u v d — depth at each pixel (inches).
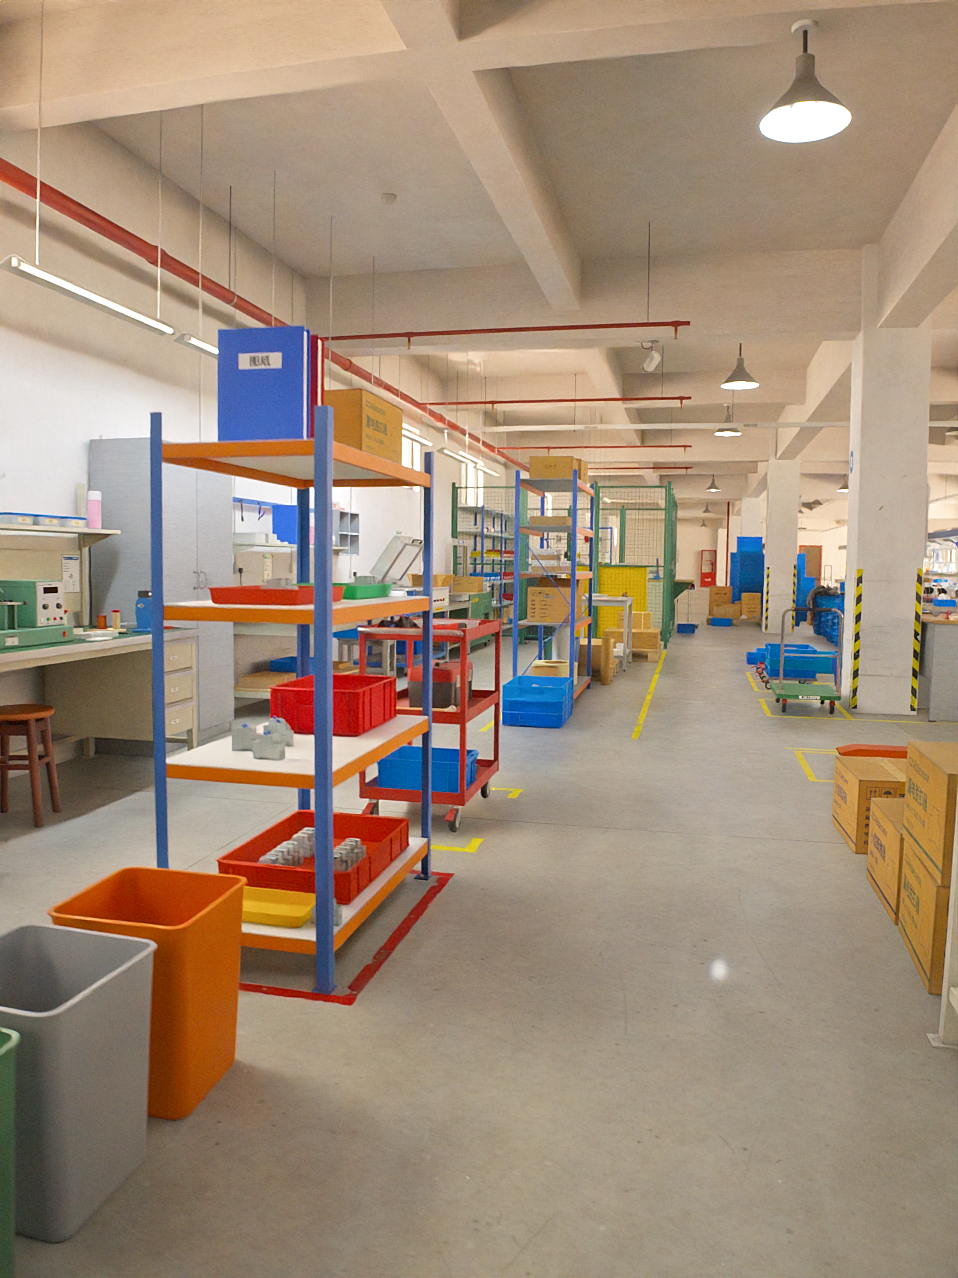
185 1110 70.37
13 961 66.23
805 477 939.87
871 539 274.15
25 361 181.26
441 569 493.64
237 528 271.39
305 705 111.87
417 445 448.23
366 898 104.74
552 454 647.05
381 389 352.97
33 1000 67.40
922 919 97.38
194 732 195.54
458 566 529.07
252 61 147.32
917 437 269.10
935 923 92.07
